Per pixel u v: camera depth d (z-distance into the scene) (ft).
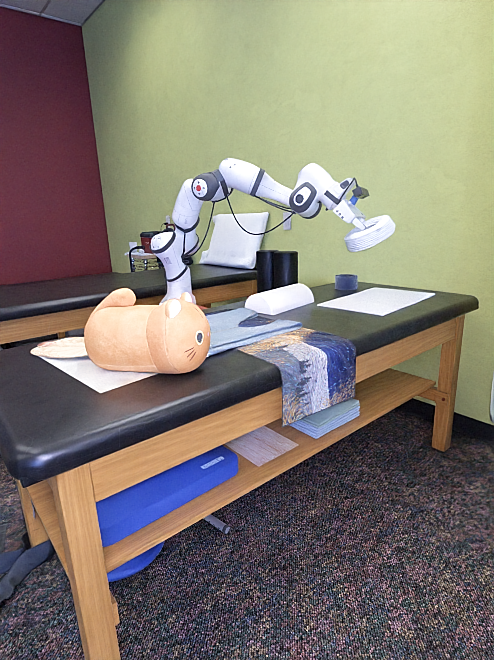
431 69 6.270
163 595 4.215
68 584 4.382
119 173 15.374
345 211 4.556
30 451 2.379
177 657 3.618
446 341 5.827
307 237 8.864
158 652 3.665
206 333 3.329
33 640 3.809
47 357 3.900
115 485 2.848
